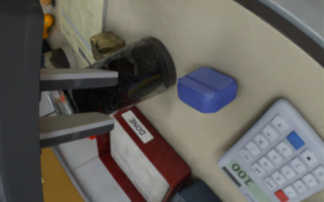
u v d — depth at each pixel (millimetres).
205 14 261
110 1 403
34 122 110
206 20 264
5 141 99
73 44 625
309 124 213
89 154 849
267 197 278
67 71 143
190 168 439
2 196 100
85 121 157
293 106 221
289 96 223
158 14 323
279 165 247
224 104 258
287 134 226
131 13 370
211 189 414
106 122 164
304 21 210
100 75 153
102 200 757
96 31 479
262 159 260
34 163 112
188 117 374
